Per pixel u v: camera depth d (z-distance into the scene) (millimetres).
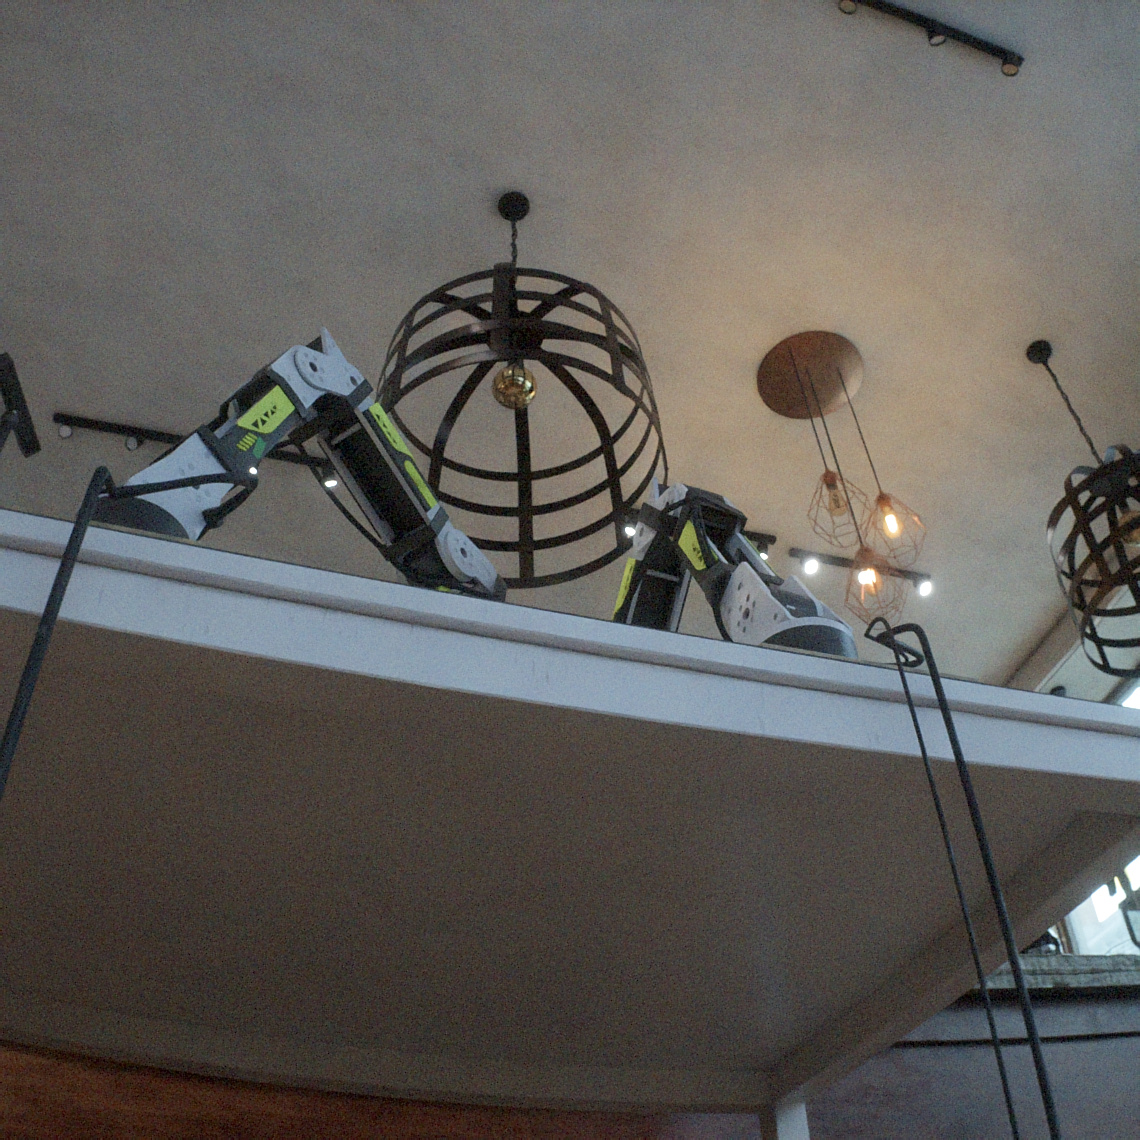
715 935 1063
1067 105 3548
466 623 715
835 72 3480
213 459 889
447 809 873
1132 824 878
